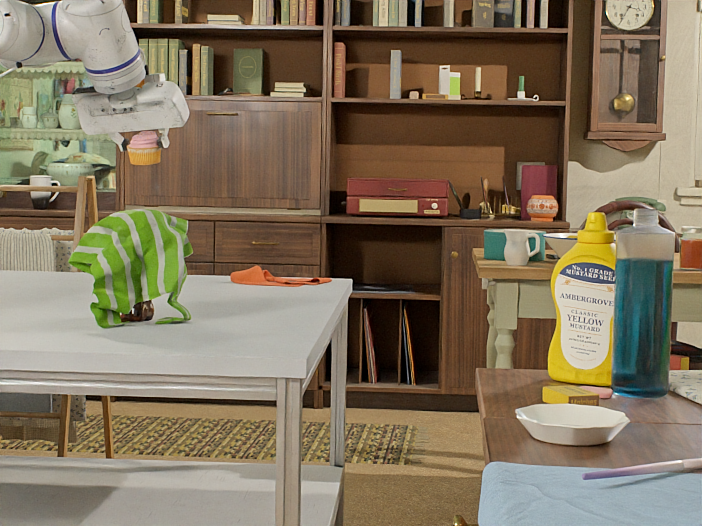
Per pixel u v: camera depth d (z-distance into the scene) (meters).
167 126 2.228
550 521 0.848
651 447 1.080
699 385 1.342
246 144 5.148
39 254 3.496
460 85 5.370
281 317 2.400
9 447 4.292
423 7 5.279
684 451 1.067
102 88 2.167
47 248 3.494
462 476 4.034
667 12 5.310
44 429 3.820
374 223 4.976
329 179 5.137
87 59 2.133
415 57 5.374
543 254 3.407
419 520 3.530
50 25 2.098
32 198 5.116
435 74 5.374
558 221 4.984
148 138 2.262
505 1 5.225
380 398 5.102
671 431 1.147
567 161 5.063
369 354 5.127
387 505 3.677
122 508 2.775
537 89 5.348
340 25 5.155
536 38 5.278
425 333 5.465
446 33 5.145
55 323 2.252
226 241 5.025
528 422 1.088
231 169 5.161
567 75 5.036
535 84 5.347
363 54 5.389
